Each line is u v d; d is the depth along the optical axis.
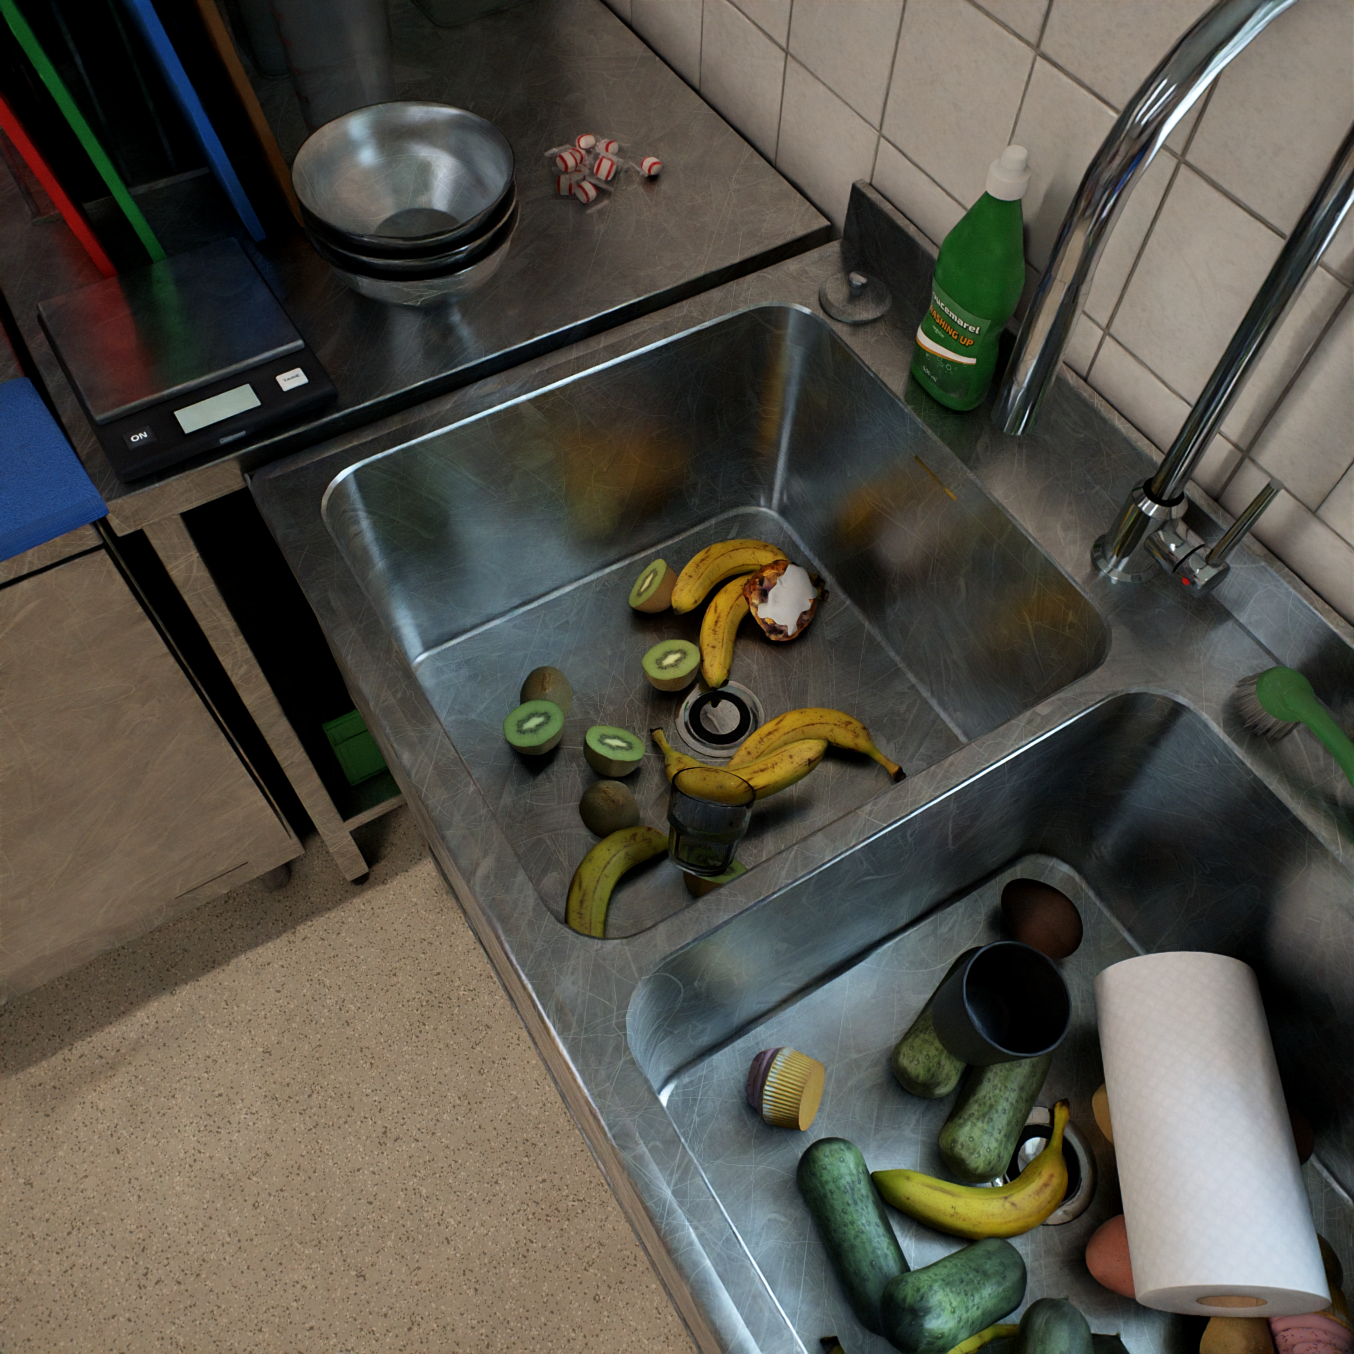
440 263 0.956
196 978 1.619
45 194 1.116
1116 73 0.796
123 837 1.257
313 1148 1.506
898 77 0.986
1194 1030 0.844
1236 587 0.876
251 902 1.680
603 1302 1.423
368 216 1.030
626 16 1.336
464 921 1.675
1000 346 0.988
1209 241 0.790
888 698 1.162
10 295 1.039
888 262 1.072
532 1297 1.423
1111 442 0.923
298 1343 1.390
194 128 1.005
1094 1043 0.985
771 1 1.091
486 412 0.983
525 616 1.202
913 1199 0.884
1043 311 0.557
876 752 1.108
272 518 0.912
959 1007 0.865
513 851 0.771
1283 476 0.823
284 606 1.644
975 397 0.983
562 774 1.106
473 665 1.168
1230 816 0.862
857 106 1.049
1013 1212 0.877
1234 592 0.880
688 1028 0.886
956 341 0.945
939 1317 0.779
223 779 1.276
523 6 1.317
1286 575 0.837
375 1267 1.436
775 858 0.774
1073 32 0.811
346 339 1.022
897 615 1.155
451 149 1.034
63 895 1.278
